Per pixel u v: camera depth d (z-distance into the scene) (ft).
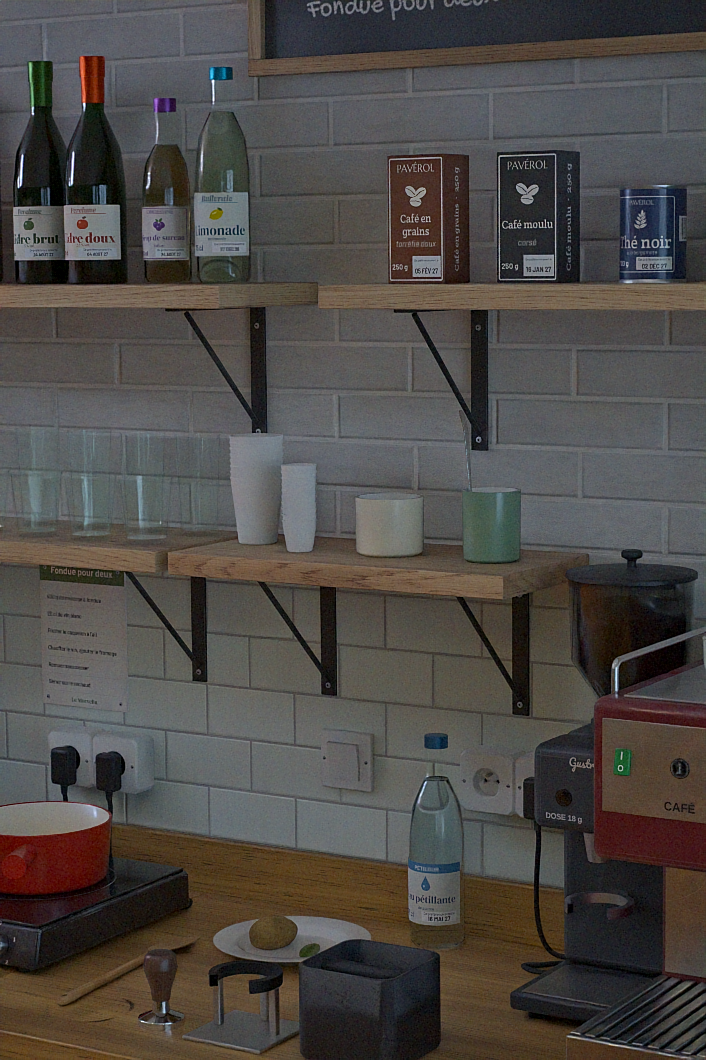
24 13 11.291
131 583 11.305
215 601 11.057
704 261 9.603
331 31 10.374
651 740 8.061
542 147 9.931
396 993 8.688
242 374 10.852
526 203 9.439
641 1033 8.175
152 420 11.149
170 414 11.090
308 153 10.539
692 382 9.686
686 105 9.573
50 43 11.229
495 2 9.940
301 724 10.874
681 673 8.572
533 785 10.017
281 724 10.933
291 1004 9.536
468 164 9.705
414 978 8.794
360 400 10.533
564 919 9.653
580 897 9.423
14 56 11.350
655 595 9.865
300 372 10.684
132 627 11.330
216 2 10.711
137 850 11.395
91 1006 9.540
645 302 8.893
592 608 9.370
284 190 10.626
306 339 10.649
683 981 8.757
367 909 10.731
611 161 9.772
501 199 9.496
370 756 10.656
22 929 9.975
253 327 10.761
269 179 10.662
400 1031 8.725
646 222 9.197
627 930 9.484
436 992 8.946
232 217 10.214
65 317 11.356
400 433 10.442
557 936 10.227
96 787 11.278
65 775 11.363
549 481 10.080
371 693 10.656
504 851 10.379
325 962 9.005
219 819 11.179
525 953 10.191
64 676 11.564
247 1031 9.162
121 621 11.343
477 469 10.257
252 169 10.704
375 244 10.407
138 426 11.196
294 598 10.821
